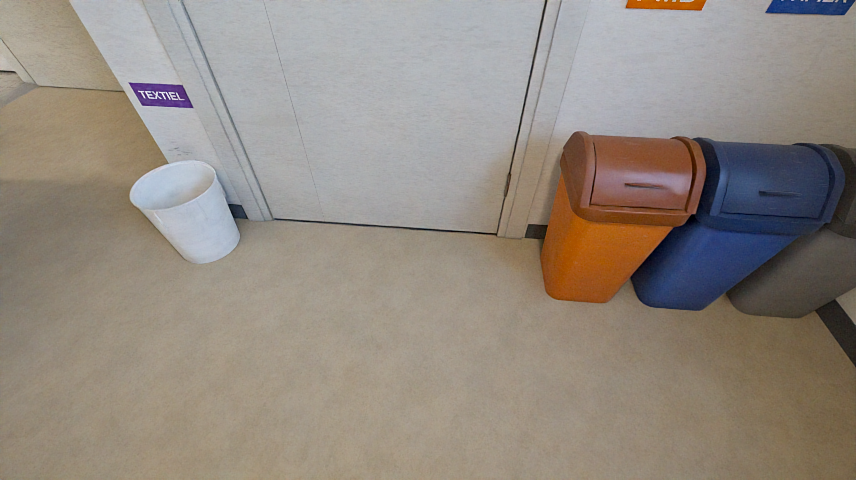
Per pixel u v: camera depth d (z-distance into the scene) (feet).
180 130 3.762
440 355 3.423
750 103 3.048
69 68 6.670
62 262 4.152
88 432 2.969
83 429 2.984
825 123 3.112
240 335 3.552
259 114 3.543
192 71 3.237
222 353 3.428
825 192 2.660
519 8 2.700
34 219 4.615
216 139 3.747
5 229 4.496
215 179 3.775
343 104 3.387
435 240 4.402
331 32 2.940
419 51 2.985
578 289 3.644
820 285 3.252
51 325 3.617
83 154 5.562
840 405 3.135
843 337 3.480
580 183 2.815
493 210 4.175
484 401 3.145
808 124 3.132
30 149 5.645
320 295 3.867
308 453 2.874
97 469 2.796
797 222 2.697
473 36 2.867
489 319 3.682
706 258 3.113
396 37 2.923
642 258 3.196
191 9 2.908
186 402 3.130
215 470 2.795
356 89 3.270
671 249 3.256
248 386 3.223
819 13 2.551
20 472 2.781
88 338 3.525
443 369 3.333
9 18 6.128
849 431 2.997
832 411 3.102
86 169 5.312
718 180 2.682
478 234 4.472
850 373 3.324
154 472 2.784
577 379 3.277
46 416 3.050
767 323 3.664
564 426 3.014
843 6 2.511
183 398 3.152
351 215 4.442
